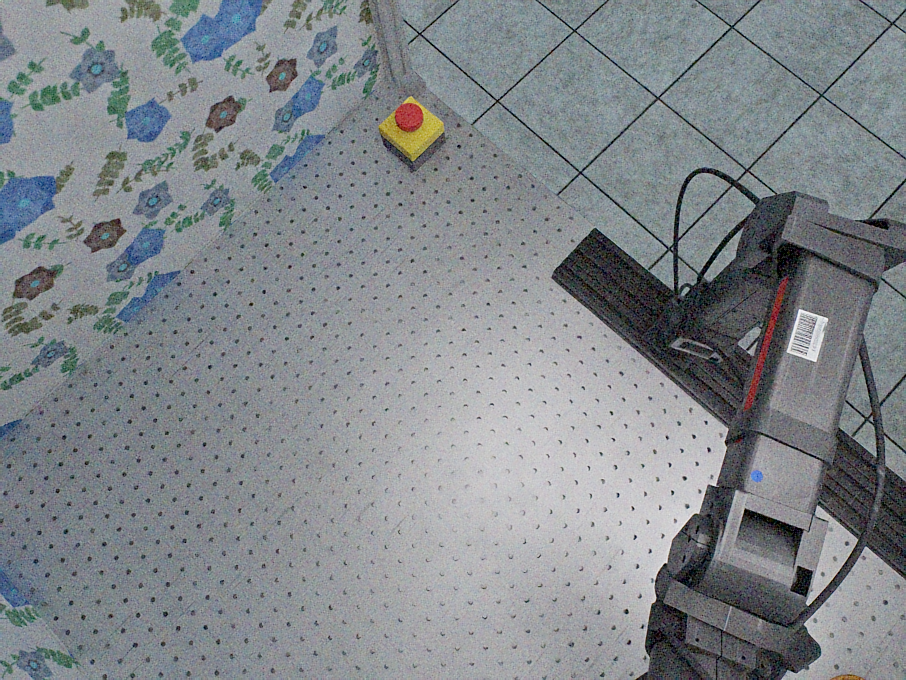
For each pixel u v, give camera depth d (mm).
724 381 887
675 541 474
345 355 944
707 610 439
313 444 916
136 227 843
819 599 463
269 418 926
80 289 843
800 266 453
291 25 806
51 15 577
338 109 1003
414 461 917
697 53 1948
